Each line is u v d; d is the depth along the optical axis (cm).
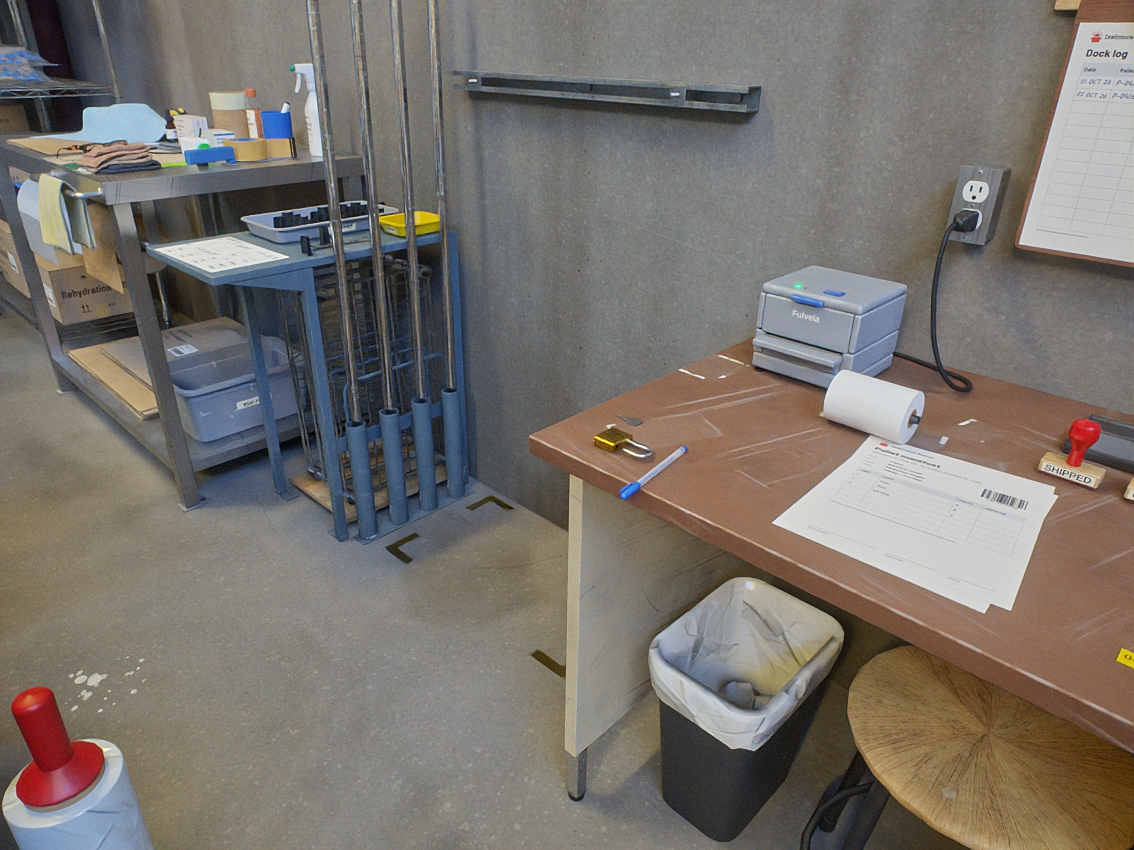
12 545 201.9
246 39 249.1
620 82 148.4
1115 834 81.7
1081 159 101.3
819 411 109.2
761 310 118.4
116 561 196.4
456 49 182.9
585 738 130.7
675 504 86.7
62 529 208.7
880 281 118.3
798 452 98.1
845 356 111.2
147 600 183.0
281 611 180.2
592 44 155.2
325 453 194.2
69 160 205.6
